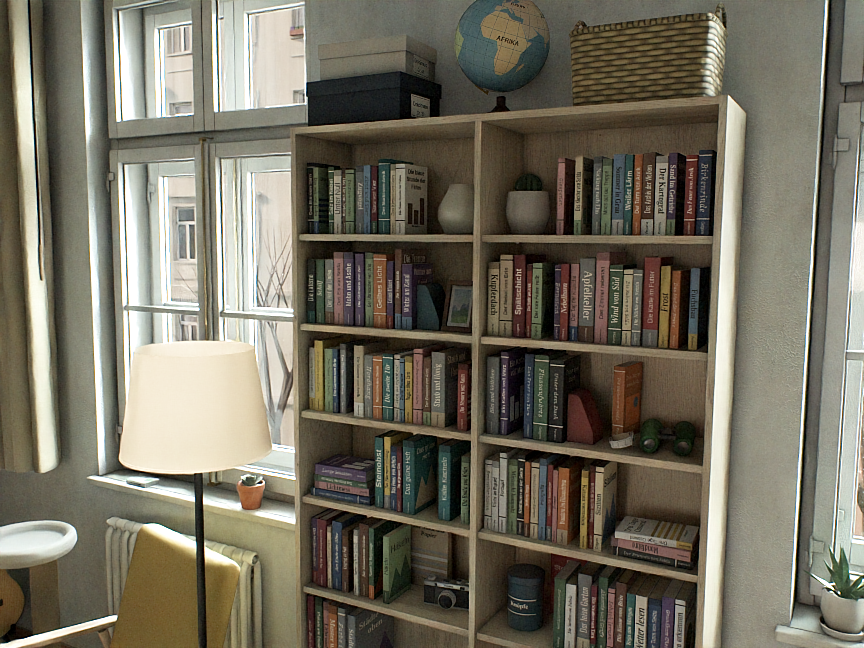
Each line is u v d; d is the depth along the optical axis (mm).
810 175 1924
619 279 1892
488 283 2063
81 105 3136
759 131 1969
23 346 3169
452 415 2203
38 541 3094
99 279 3235
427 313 2187
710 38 1761
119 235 3212
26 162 3061
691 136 2019
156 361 1901
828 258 2059
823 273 2068
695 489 2095
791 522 2016
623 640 1978
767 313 1999
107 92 3170
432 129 2151
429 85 2248
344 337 2433
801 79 1914
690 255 2047
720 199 1734
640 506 2170
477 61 2016
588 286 1938
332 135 2291
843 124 1983
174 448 1883
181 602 2483
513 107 2272
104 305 3263
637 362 2096
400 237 2145
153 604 2577
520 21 1971
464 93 2342
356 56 2212
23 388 3184
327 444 2492
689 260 2049
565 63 2188
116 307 3259
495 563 2232
